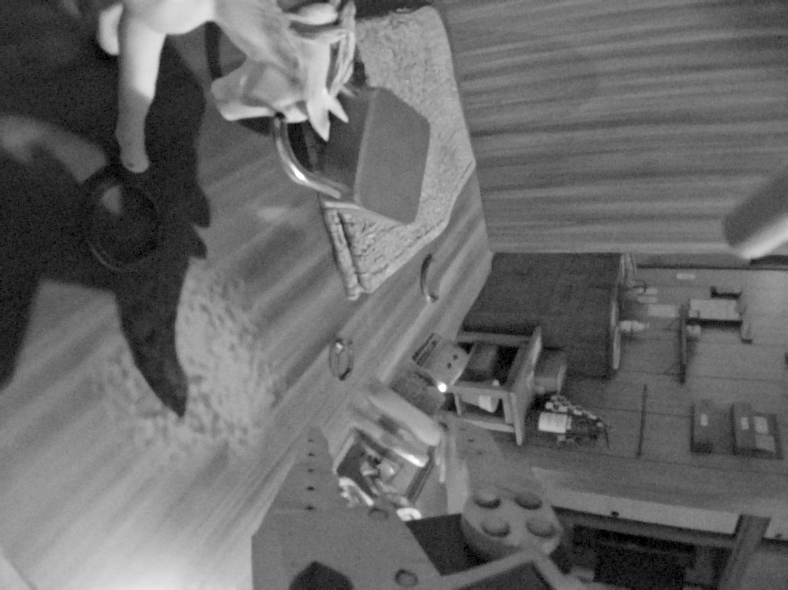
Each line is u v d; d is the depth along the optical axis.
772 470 1.877
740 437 2.011
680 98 0.347
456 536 0.108
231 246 0.204
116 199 0.158
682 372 2.448
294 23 0.104
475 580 0.071
